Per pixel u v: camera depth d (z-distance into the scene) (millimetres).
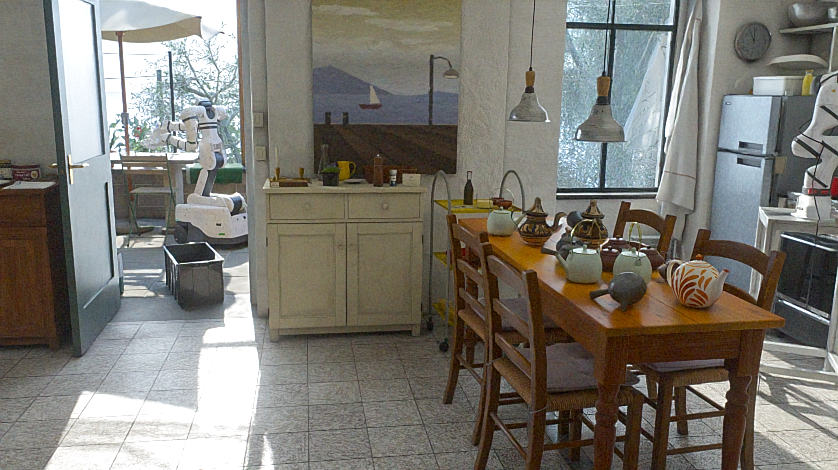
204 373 3535
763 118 4106
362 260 3952
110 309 4303
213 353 3802
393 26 4080
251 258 4624
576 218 3342
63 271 3897
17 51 3885
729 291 2663
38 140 3992
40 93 3945
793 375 3366
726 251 2702
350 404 3214
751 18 4524
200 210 6207
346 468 2671
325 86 4088
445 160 4291
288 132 4137
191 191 7654
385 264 3975
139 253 6041
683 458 2790
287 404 3204
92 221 4002
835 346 3594
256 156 4174
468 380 3502
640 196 4981
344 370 3601
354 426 3004
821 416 3180
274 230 3834
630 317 2073
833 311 3568
